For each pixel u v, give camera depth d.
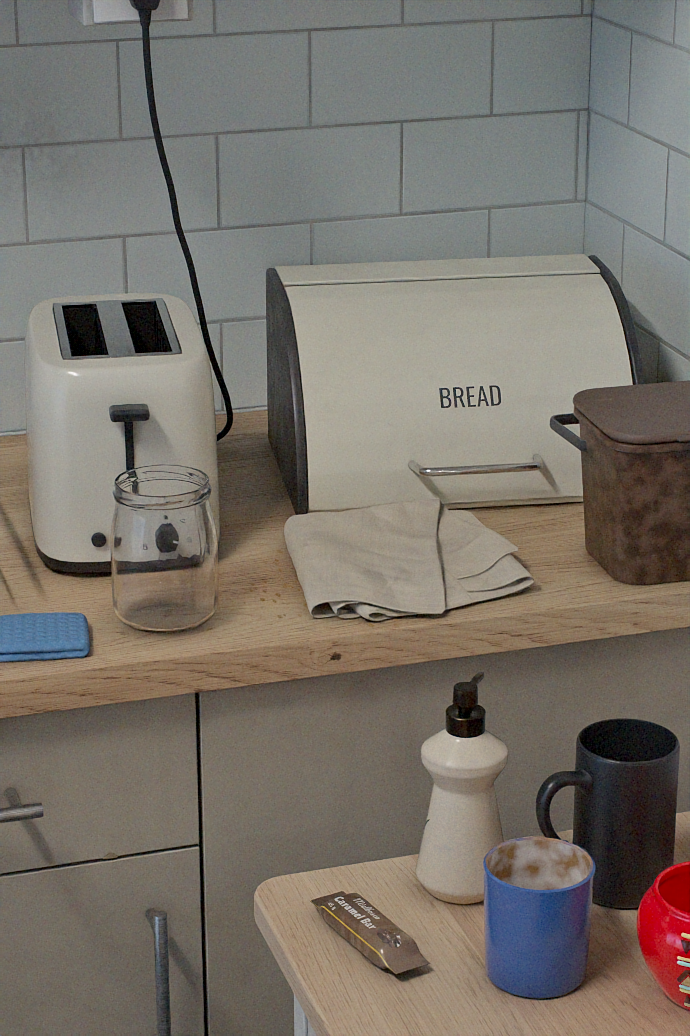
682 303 2.351
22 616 1.962
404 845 2.079
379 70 2.436
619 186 2.468
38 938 1.999
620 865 1.819
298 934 1.804
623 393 2.102
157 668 1.920
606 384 2.243
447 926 1.815
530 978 1.710
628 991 1.728
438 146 2.485
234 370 2.502
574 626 2.027
